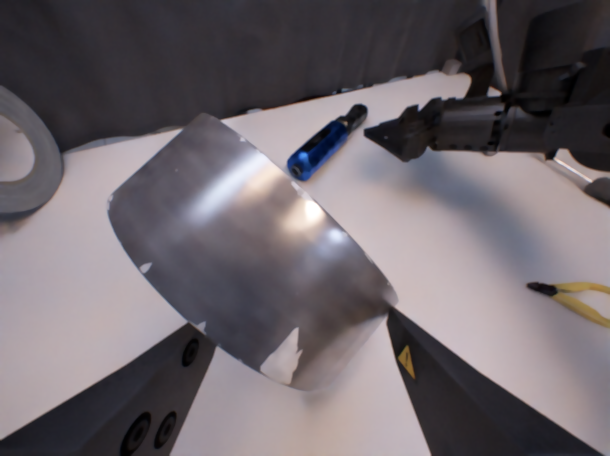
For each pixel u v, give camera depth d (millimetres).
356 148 396
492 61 219
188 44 332
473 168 381
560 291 261
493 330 235
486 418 52
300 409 191
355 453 177
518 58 503
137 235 68
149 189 74
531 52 198
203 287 63
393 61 512
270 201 68
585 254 294
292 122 431
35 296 231
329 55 438
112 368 200
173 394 66
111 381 55
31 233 271
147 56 320
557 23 179
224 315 64
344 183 345
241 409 189
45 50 279
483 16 203
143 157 355
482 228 310
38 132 292
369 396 198
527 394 205
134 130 375
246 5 334
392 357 216
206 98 396
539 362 220
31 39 268
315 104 473
